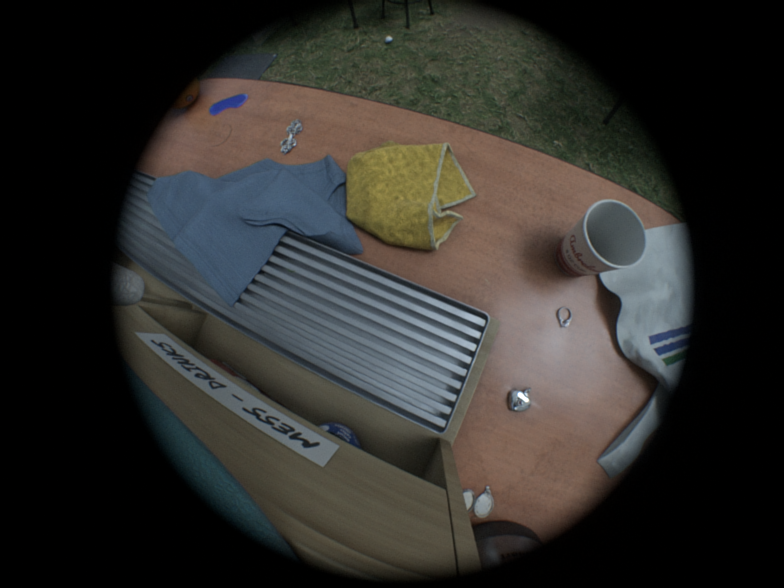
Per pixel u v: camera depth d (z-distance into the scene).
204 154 0.431
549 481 0.288
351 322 0.306
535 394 0.311
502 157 0.376
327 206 0.368
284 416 0.192
